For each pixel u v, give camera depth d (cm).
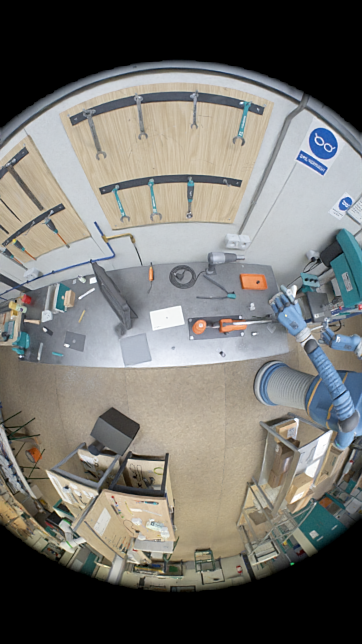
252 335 90.5
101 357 89.6
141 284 98.3
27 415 153.4
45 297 98.5
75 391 166.8
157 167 34.8
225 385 169.0
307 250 79.4
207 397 166.6
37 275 81.6
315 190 30.8
